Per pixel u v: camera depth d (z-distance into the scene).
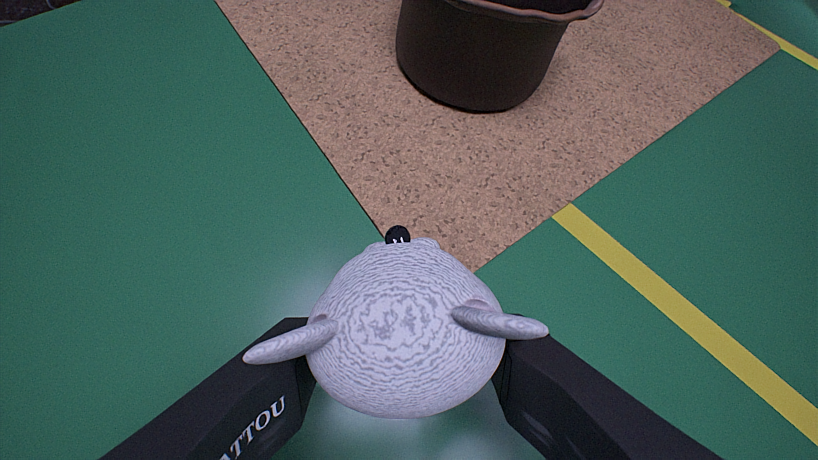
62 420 0.137
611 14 0.305
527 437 0.089
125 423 0.139
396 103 0.227
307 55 0.237
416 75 0.223
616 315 0.185
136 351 0.151
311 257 0.179
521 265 0.191
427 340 0.075
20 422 0.135
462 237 0.189
